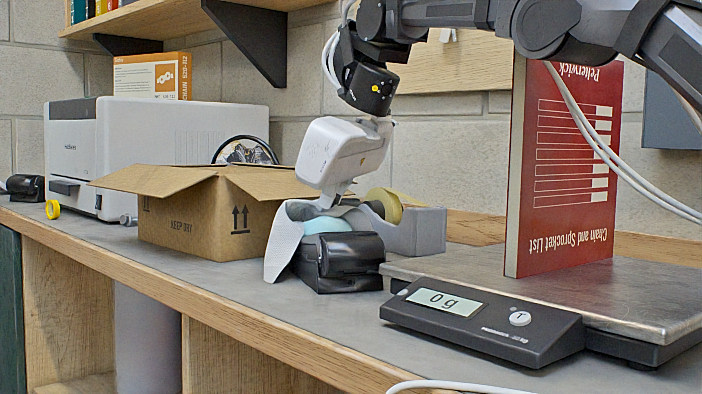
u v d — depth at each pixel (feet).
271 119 5.166
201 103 4.412
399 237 3.252
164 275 2.663
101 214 4.079
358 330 1.967
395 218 3.452
